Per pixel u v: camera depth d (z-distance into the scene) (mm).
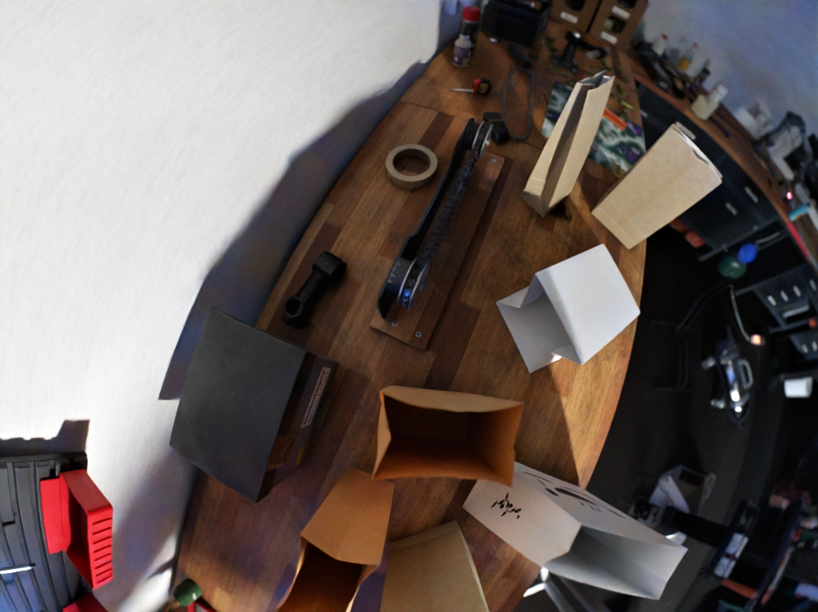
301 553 216
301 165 462
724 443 1155
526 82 651
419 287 400
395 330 481
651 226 438
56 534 99
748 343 1300
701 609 771
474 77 649
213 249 356
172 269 295
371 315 505
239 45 208
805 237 594
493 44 703
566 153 392
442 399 294
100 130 125
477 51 687
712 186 270
